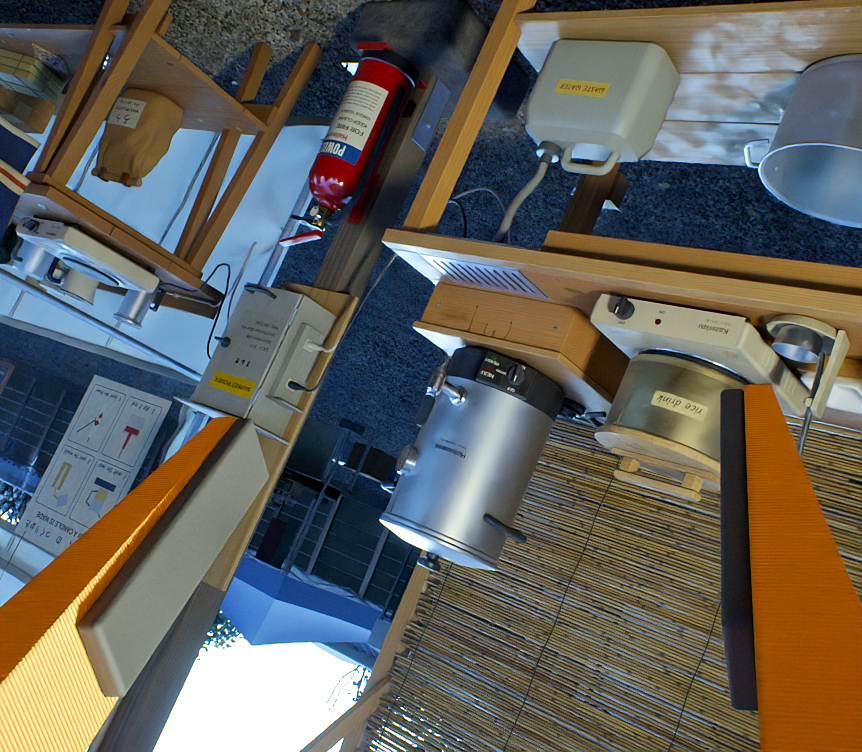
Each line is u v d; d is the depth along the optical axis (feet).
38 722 0.267
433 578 7.916
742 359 5.441
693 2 7.495
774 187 6.538
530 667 7.085
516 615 7.293
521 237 13.267
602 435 5.906
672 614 6.698
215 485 0.341
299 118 11.162
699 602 6.643
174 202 11.956
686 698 6.456
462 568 7.670
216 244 10.379
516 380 6.478
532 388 6.625
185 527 0.322
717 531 6.751
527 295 6.619
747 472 0.278
